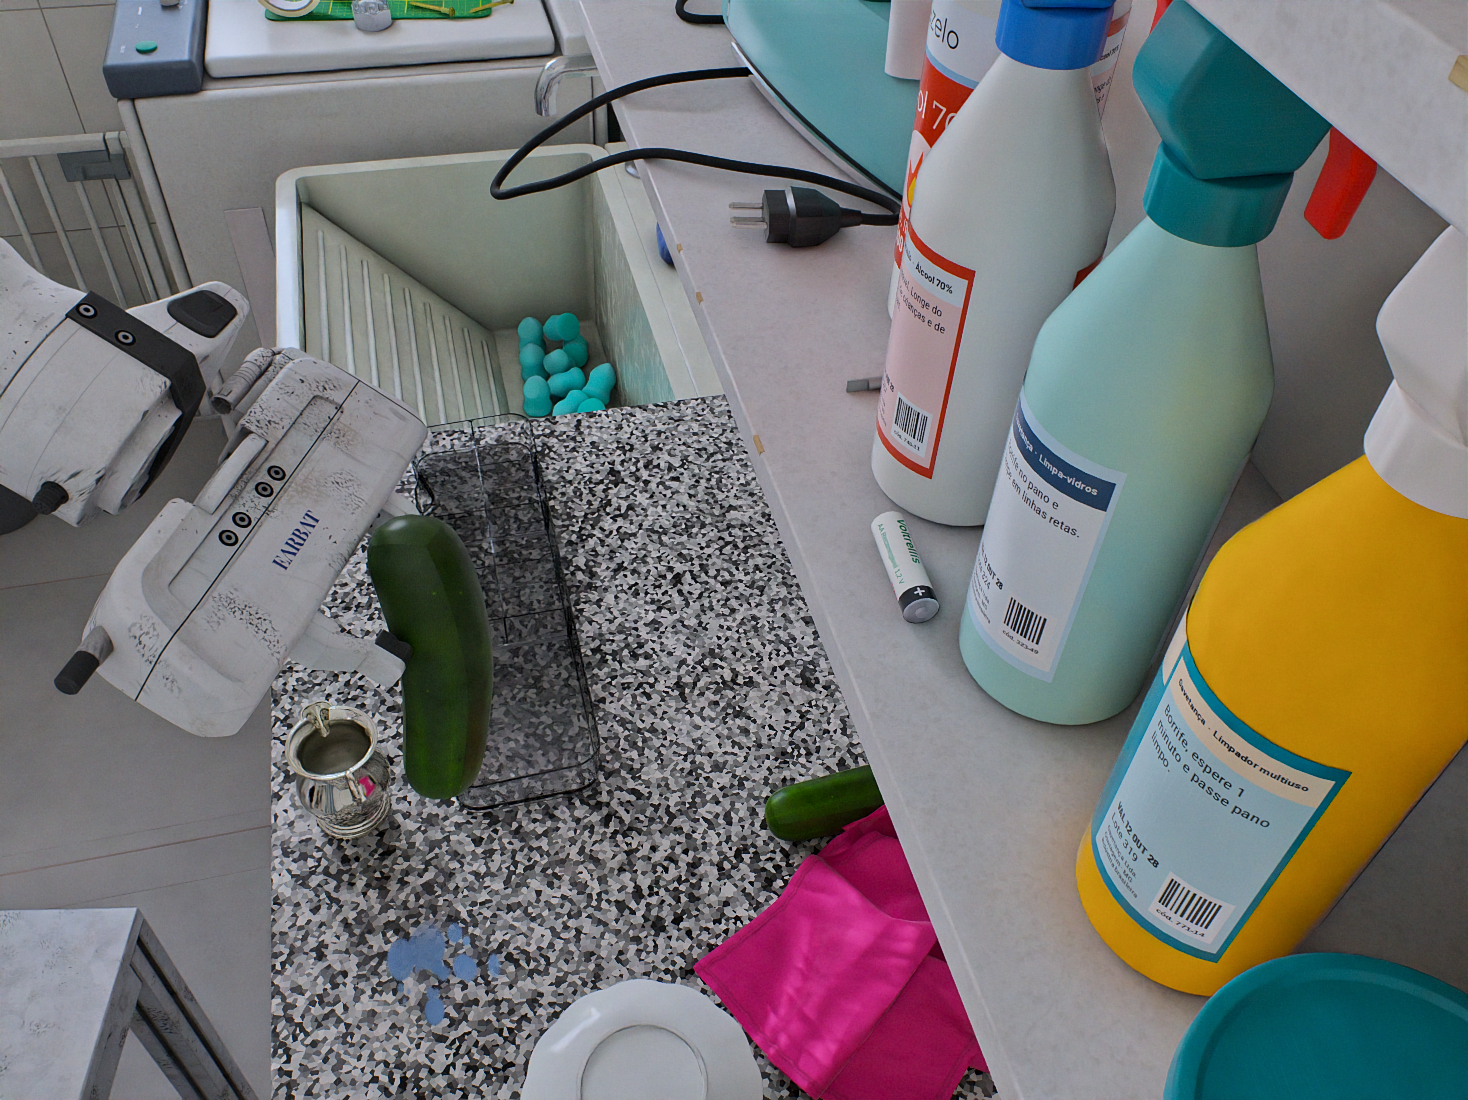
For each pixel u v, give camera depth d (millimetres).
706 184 709
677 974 821
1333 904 352
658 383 1404
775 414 570
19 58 2058
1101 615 407
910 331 472
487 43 1643
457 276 1751
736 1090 719
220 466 547
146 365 517
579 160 1675
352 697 966
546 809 904
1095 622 410
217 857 1859
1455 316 230
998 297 439
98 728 2010
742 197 701
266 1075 1642
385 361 1520
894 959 784
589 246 1768
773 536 1108
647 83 775
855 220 669
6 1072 917
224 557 524
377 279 1640
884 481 529
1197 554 399
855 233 680
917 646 477
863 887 868
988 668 452
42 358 495
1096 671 428
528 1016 798
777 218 653
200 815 1907
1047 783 436
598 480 1149
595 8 868
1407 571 269
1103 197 427
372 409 613
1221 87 298
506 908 849
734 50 805
